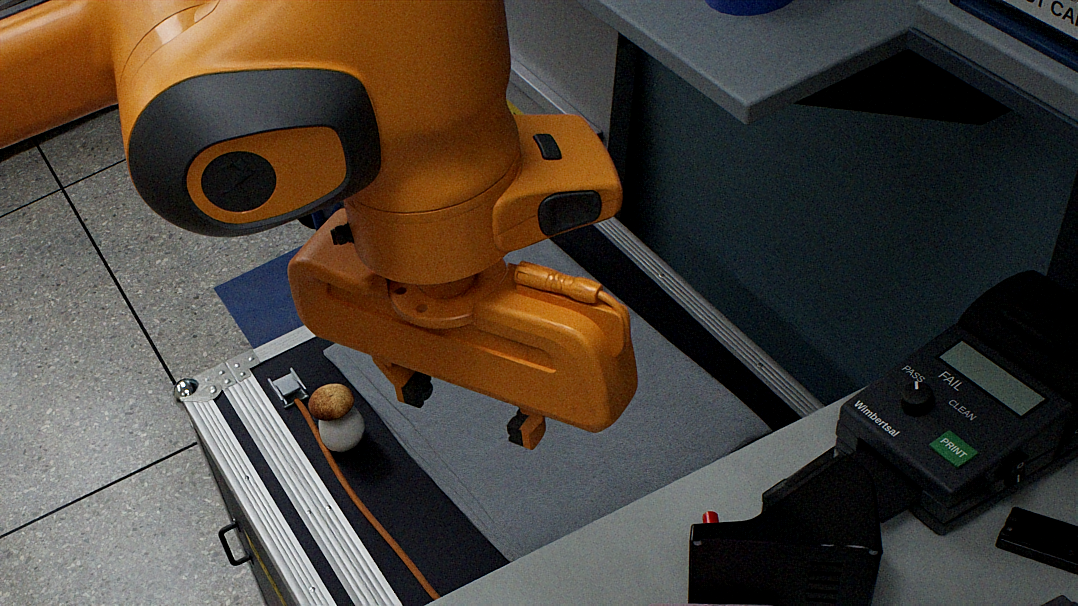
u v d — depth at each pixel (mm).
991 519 1051
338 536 1507
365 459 1572
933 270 1346
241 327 2753
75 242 3091
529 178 622
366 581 1458
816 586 1001
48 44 647
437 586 1432
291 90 548
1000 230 1230
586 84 1771
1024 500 1054
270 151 558
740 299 1742
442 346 712
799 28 990
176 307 2854
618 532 1129
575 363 652
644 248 1680
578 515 1430
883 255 1412
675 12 1041
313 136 556
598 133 1775
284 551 1513
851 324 1528
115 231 3080
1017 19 748
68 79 661
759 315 1715
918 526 1063
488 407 1559
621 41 1722
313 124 550
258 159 562
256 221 586
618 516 1140
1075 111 716
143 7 601
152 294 2901
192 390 1712
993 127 1178
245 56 549
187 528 2448
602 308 634
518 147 619
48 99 666
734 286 1741
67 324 2908
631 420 1495
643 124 1769
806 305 1599
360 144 566
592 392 661
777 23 1000
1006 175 1190
